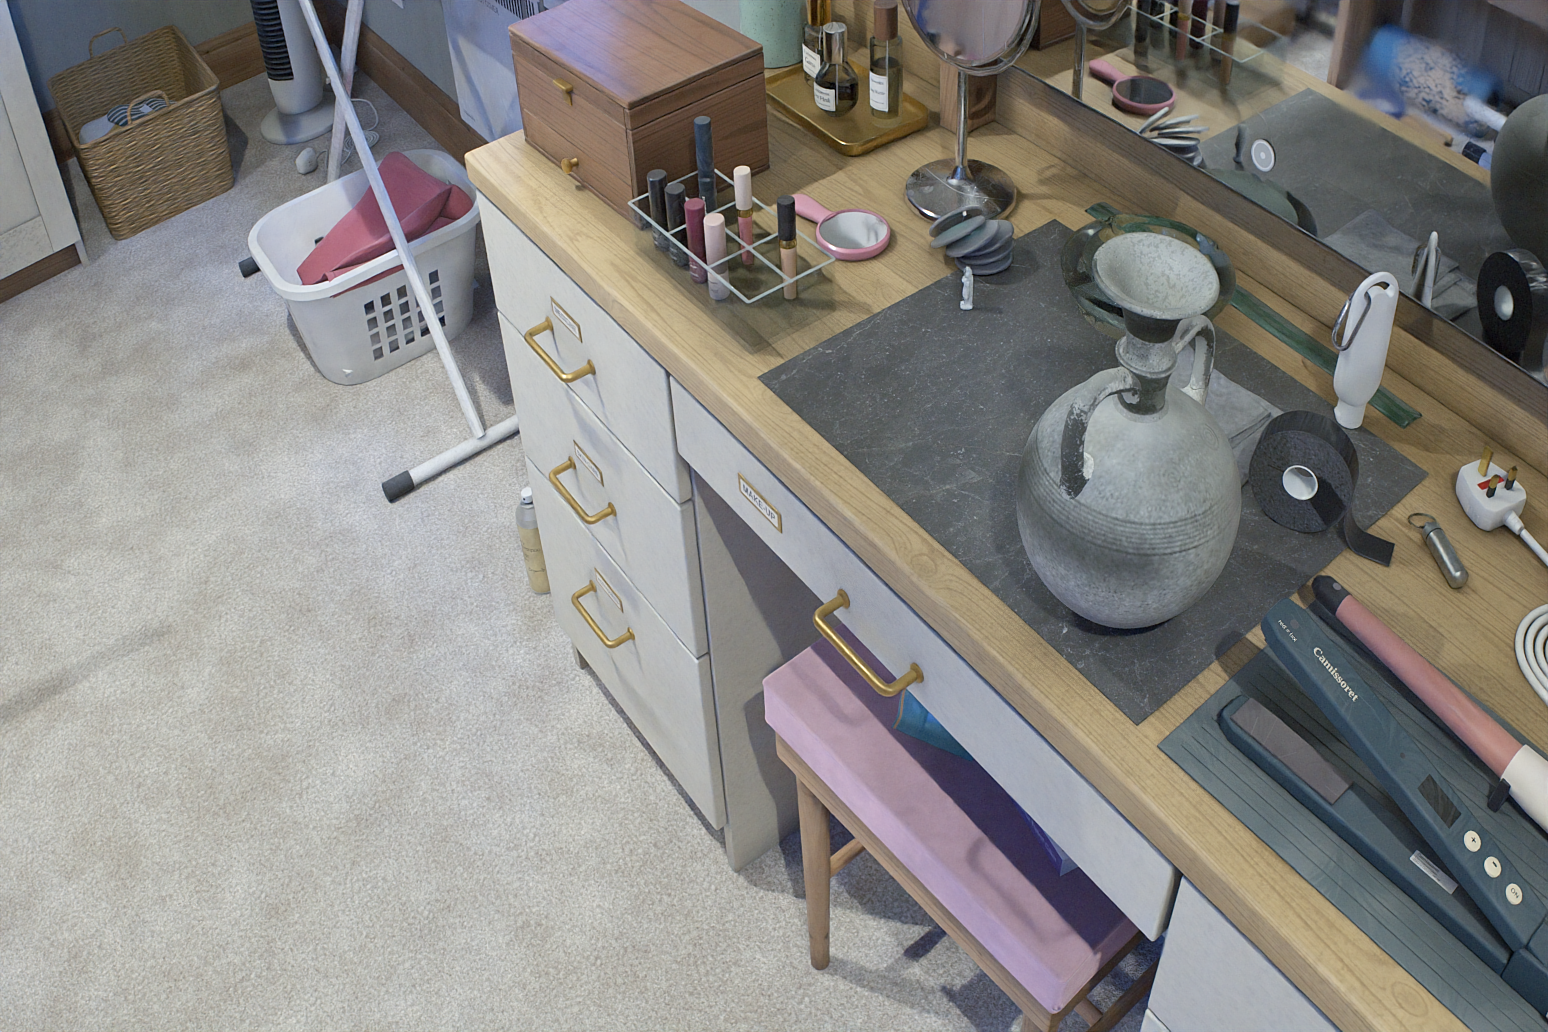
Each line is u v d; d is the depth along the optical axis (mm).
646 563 1531
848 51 1636
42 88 3254
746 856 1759
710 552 1435
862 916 1707
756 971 1663
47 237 2851
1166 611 895
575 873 1779
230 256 2929
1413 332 1114
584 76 1341
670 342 1242
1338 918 791
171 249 2979
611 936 1710
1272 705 907
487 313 2684
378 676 2040
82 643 2126
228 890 1783
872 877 1746
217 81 2996
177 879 1798
